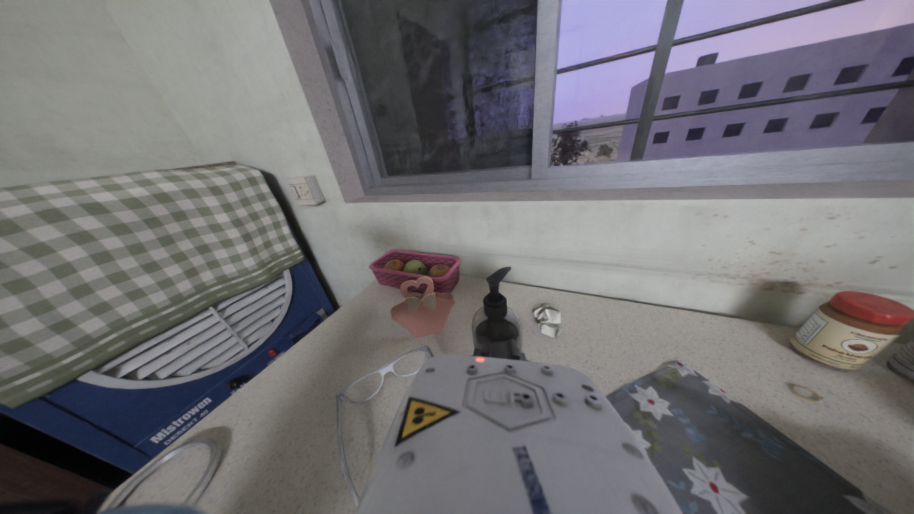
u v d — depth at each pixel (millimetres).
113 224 493
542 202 436
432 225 585
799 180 337
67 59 694
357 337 448
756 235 327
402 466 67
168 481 276
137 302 533
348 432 297
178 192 572
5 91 623
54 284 443
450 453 70
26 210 414
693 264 378
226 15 544
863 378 273
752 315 377
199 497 257
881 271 292
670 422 259
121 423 538
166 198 557
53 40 673
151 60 772
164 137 874
